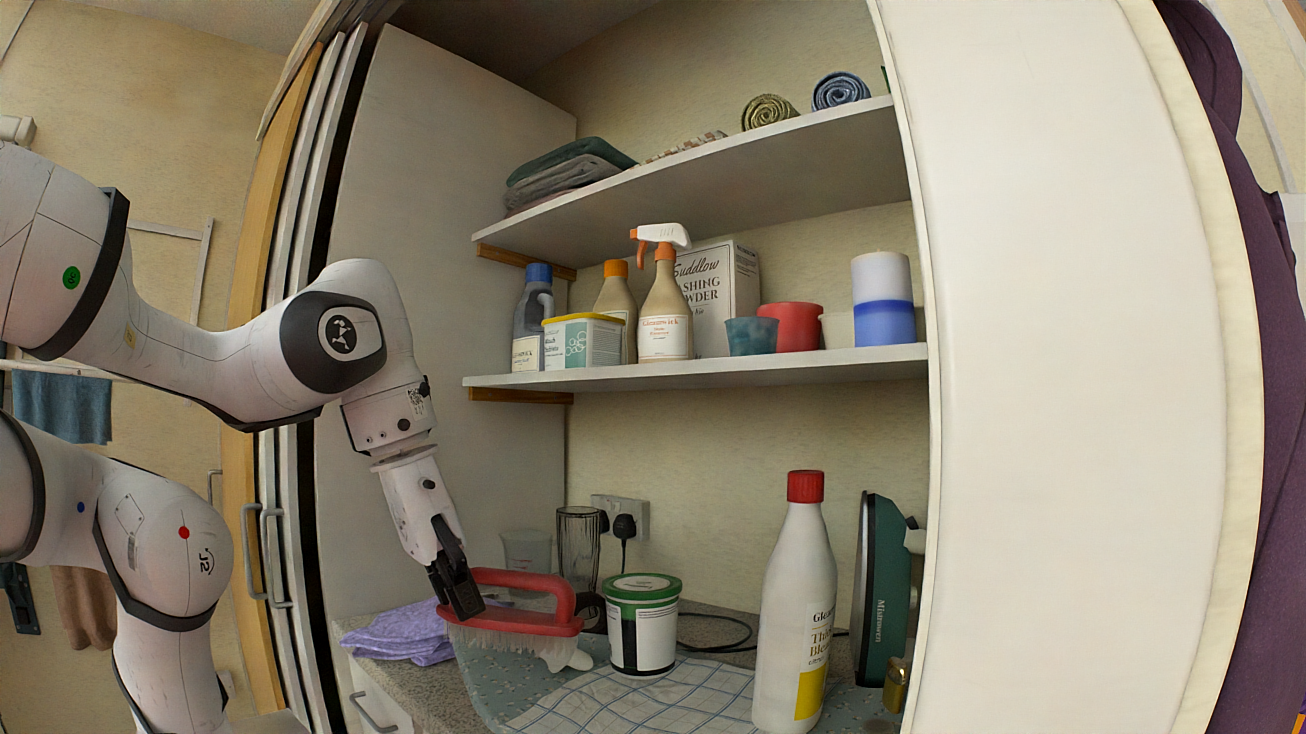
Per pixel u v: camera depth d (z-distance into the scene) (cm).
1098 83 7.2
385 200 85.3
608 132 122.2
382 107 83.6
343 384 36.3
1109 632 6.5
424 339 91.7
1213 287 5.8
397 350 44.1
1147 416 6.7
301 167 76.2
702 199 82.0
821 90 60.1
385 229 85.4
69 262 14.4
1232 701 7.8
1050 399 8.1
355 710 69.7
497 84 106.6
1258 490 5.4
